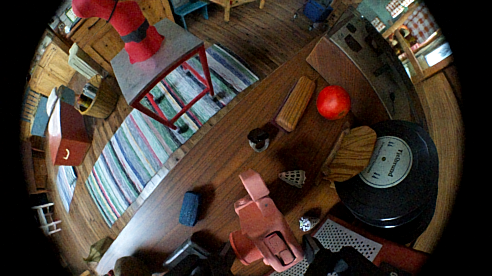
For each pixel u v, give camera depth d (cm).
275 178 17.9
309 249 7.5
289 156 18.7
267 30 118.8
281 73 21.3
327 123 20.6
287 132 18.4
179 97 93.6
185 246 12.9
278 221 8.4
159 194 15.6
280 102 20.2
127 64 36.0
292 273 10.9
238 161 17.9
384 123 13.6
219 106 95.5
